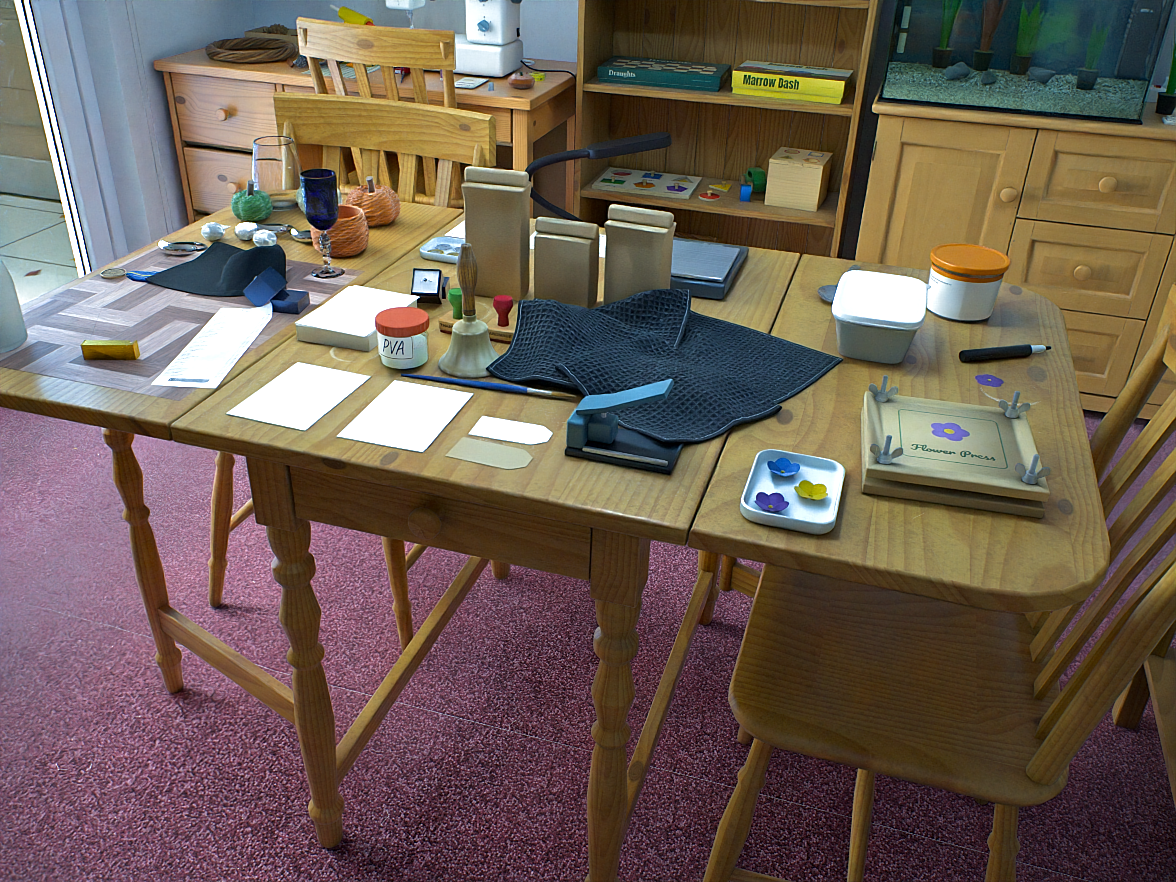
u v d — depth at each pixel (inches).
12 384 49.40
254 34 129.18
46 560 85.76
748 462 45.12
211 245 64.77
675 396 48.62
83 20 113.35
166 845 62.31
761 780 51.33
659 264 55.79
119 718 70.96
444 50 103.98
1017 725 48.52
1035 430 48.43
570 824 64.38
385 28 104.26
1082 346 108.05
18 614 79.89
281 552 51.05
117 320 55.96
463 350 51.18
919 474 42.31
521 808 65.33
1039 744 47.46
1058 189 101.75
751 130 122.39
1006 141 101.01
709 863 54.16
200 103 119.87
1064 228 103.15
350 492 47.84
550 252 57.57
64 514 91.47
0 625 78.76
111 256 124.36
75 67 114.16
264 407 48.02
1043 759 44.92
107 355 51.70
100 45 114.18
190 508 92.80
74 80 114.38
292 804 65.12
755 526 40.93
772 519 40.65
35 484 95.43
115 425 47.53
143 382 49.90
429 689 74.11
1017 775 45.83
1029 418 49.43
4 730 69.78
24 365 51.07
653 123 125.49
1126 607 43.44
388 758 68.53
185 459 99.89
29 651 76.40
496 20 112.58
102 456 99.94
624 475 43.90
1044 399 51.19
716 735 71.10
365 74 107.58
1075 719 43.15
